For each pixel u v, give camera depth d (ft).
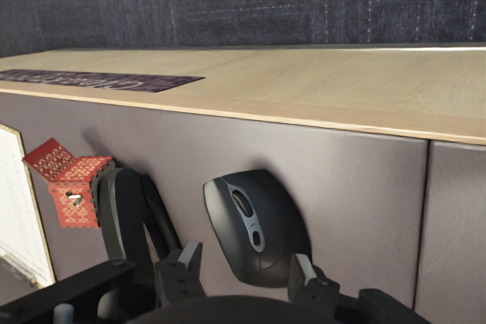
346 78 2.069
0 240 2.406
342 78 2.077
